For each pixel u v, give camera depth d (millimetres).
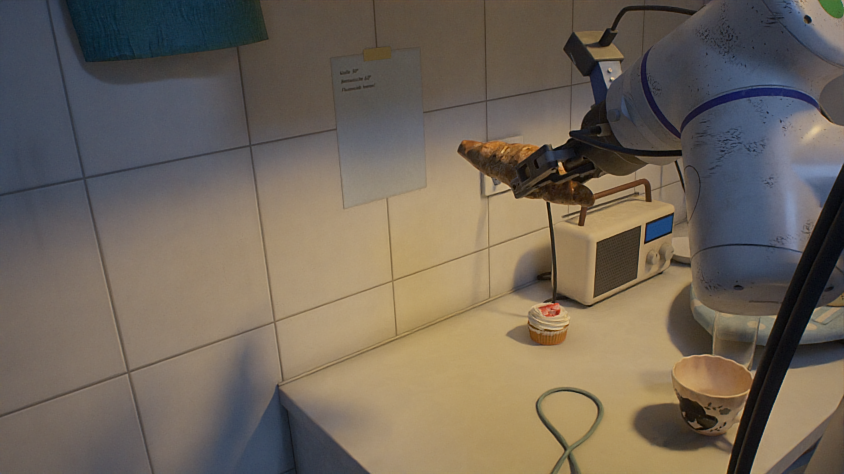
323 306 996
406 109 996
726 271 445
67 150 736
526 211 1209
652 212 1201
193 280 864
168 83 784
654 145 588
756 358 986
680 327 1084
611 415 879
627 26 1250
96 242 779
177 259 844
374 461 817
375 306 1055
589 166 686
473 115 1078
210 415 927
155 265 829
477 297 1188
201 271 867
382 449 838
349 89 930
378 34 937
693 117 503
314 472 977
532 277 1264
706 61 504
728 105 479
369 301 1045
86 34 697
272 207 906
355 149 961
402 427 877
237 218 879
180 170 818
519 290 1240
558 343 1054
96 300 796
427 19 979
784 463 795
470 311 1172
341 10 894
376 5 923
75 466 829
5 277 729
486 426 871
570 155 672
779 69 471
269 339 954
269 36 843
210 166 840
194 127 816
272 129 878
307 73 887
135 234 805
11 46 679
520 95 1129
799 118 464
